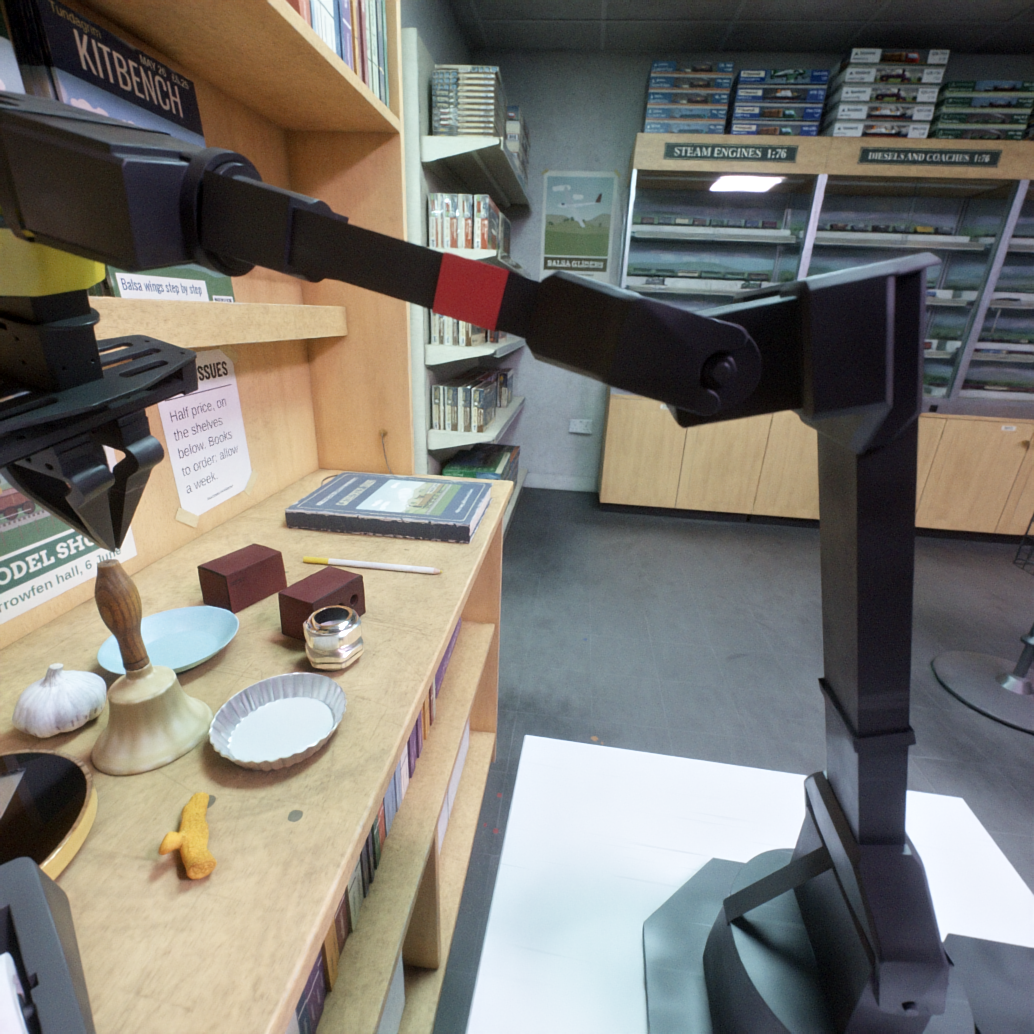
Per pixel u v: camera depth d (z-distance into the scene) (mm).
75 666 508
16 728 433
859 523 199
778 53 2679
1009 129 2410
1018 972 321
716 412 168
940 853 451
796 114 2486
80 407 257
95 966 283
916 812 488
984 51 2575
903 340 172
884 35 2477
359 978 575
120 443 301
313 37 619
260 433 928
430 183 2068
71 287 251
